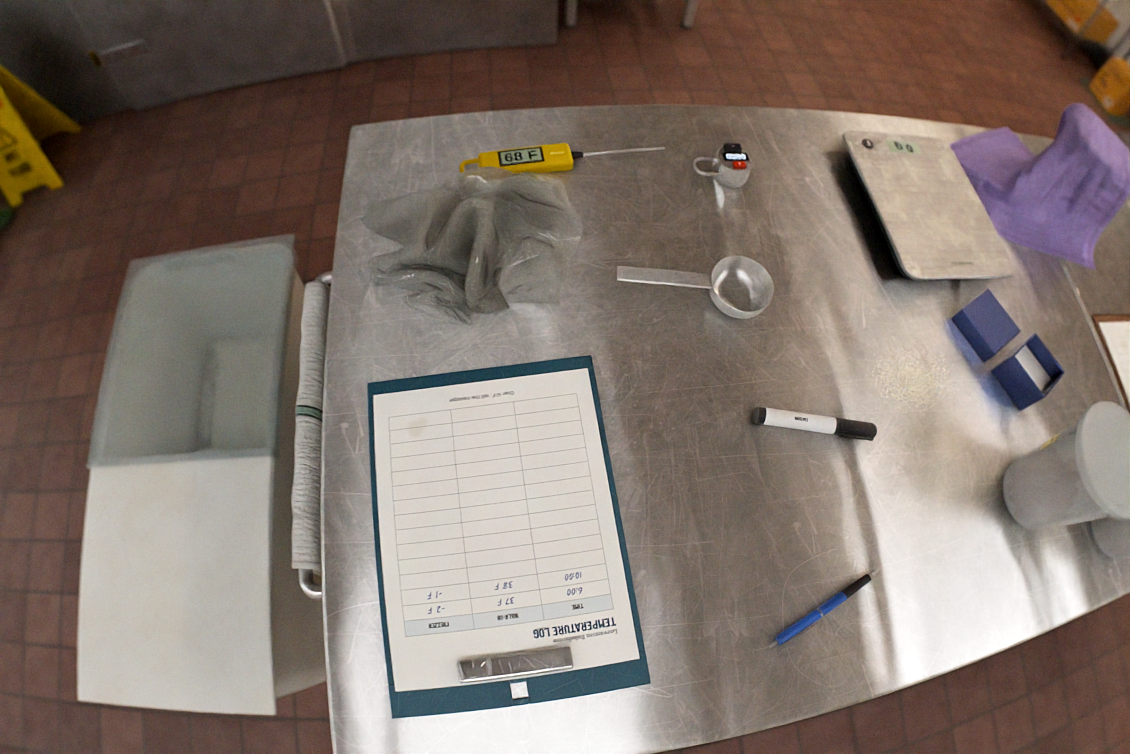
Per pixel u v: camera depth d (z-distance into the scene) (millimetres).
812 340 615
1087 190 658
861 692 467
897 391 597
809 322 624
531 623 479
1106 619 1337
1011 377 590
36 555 1223
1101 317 668
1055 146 658
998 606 503
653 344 600
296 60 1936
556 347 591
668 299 623
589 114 733
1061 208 707
